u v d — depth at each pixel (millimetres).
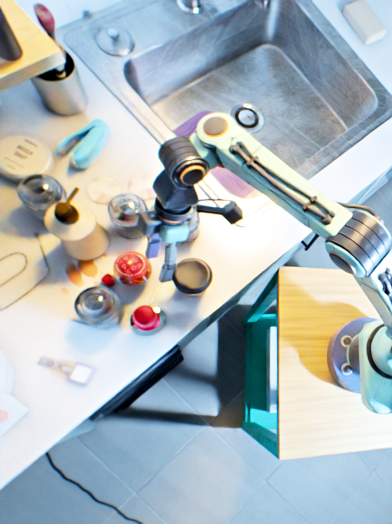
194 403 1646
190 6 990
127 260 766
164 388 1619
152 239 682
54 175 836
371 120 1130
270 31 1214
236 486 1642
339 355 987
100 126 851
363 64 1155
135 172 891
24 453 734
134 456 1541
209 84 1166
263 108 1210
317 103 1278
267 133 1199
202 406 1654
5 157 787
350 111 1251
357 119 1245
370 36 1149
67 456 1471
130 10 952
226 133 550
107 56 916
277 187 540
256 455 1689
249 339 1639
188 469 1595
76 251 783
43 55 555
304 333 1014
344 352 993
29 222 805
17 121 831
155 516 1528
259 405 1590
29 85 852
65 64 829
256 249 951
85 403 780
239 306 1780
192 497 1581
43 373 766
